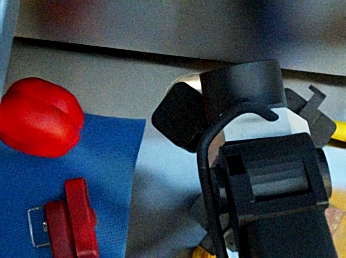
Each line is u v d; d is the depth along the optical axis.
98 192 0.861
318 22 0.749
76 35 0.862
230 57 0.863
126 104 0.887
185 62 0.898
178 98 0.712
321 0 0.705
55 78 0.896
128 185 0.862
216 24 0.785
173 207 0.857
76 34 0.859
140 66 0.898
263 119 0.597
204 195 0.574
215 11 0.756
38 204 0.860
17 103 0.811
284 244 0.515
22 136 0.817
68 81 0.895
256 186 0.540
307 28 0.765
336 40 0.783
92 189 0.862
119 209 0.856
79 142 0.876
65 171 0.868
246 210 0.524
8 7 0.370
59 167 0.869
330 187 0.556
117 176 0.865
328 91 0.886
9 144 0.839
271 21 0.761
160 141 0.875
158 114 0.715
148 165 0.869
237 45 0.829
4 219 0.856
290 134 0.568
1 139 0.844
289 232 0.519
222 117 0.583
